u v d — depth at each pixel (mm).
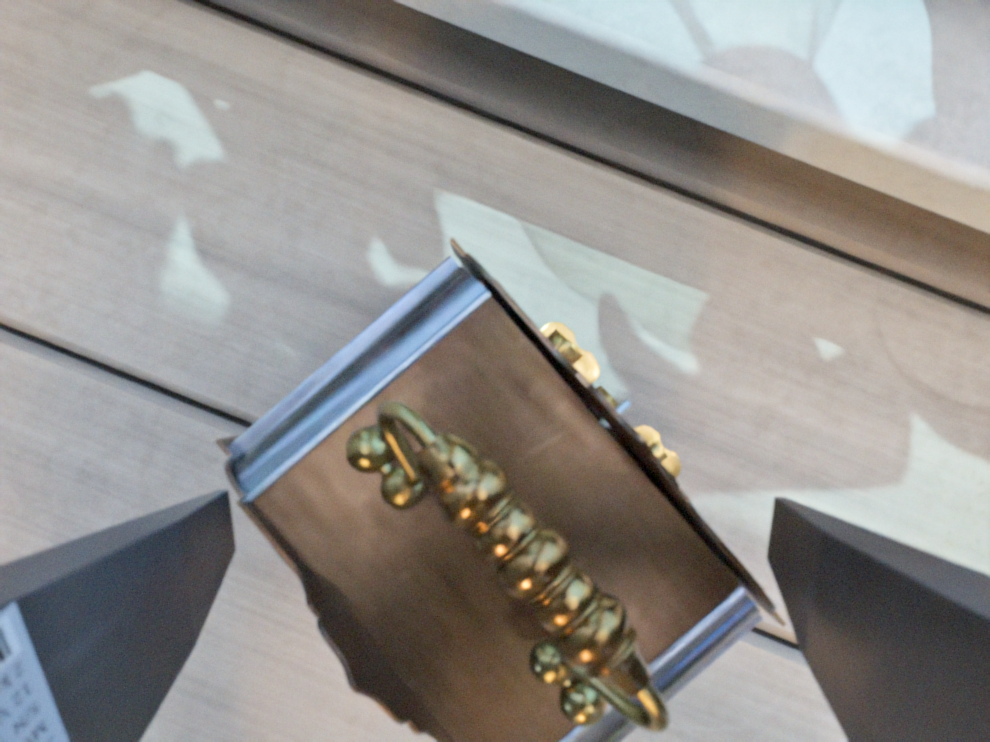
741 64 138
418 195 203
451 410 99
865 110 137
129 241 204
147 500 204
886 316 201
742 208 204
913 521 200
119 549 75
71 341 204
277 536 98
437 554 99
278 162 204
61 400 204
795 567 90
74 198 204
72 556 73
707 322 202
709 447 201
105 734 74
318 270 203
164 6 204
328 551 99
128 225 204
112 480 204
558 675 85
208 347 203
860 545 77
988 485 200
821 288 201
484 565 99
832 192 202
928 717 67
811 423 201
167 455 204
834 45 138
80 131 204
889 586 71
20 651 62
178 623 86
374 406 99
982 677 60
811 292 201
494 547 69
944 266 201
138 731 80
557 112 203
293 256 203
